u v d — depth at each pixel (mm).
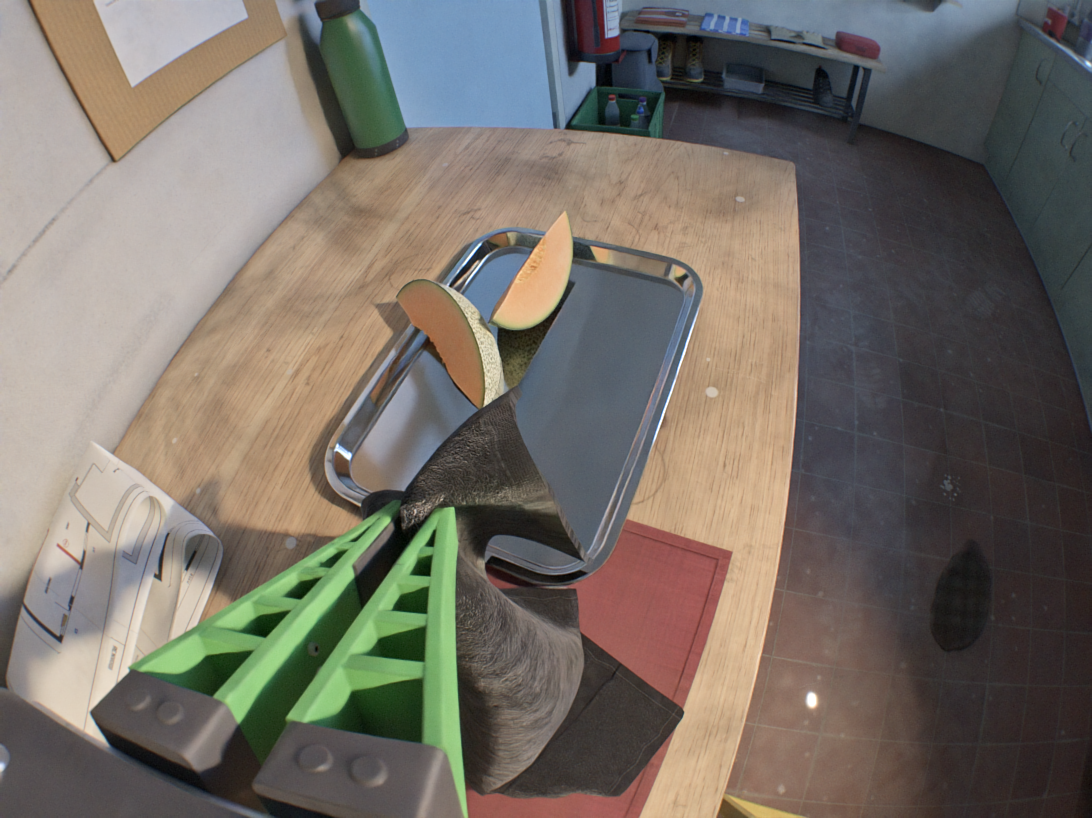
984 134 1784
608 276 511
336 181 698
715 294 486
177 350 545
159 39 357
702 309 477
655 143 657
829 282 1494
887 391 1252
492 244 546
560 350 462
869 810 700
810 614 973
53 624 285
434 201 625
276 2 495
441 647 75
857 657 900
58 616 290
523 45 1295
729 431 403
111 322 438
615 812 255
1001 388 1203
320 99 656
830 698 863
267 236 652
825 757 793
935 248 1558
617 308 485
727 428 404
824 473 1150
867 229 1632
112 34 298
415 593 96
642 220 559
